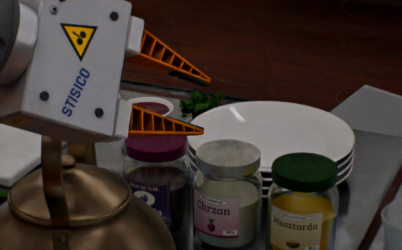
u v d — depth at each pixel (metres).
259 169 1.089
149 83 3.332
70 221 0.754
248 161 0.994
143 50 0.677
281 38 3.045
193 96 1.333
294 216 0.968
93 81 0.620
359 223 1.085
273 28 3.043
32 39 0.590
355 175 1.197
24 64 0.592
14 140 1.253
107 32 0.632
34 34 0.592
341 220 1.092
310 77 3.055
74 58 0.613
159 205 1.036
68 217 0.750
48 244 0.769
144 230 0.807
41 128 0.619
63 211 0.742
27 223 0.778
